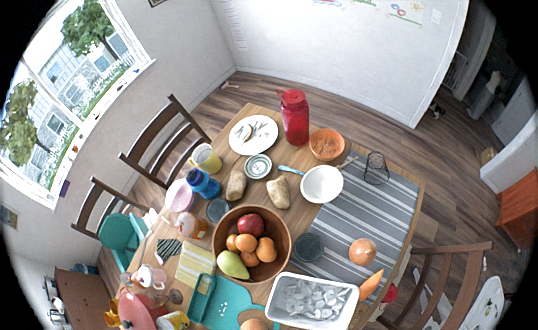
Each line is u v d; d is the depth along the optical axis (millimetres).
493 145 926
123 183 1570
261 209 482
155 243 543
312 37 1256
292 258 452
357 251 359
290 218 508
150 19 905
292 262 446
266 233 491
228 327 375
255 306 400
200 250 494
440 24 397
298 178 560
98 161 1182
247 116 729
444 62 606
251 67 2086
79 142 939
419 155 1222
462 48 889
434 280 730
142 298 362
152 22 947
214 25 1542
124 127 1339
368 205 474
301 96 445
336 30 1057
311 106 1683
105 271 1239
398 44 812
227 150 665
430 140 1253
